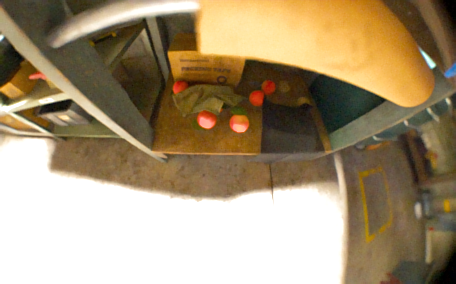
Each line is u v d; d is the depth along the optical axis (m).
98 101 0.191
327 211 0.531
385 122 0.205
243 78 0.624
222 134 0.489
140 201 0.586
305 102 0.511
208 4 0.053
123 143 0.719
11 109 0.269
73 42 0.112
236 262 0.460
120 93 0.257
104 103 0.208
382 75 0.061
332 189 0.585
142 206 0.575
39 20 0.053
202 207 0.583
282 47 0.077
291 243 0.480
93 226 0.502
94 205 0.555
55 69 0.098
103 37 0.365
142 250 0.477
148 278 0.411
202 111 0.458
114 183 0.617
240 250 0.487
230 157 0.689
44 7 0.051
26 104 0.266
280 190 0.608
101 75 0.188
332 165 0.651
